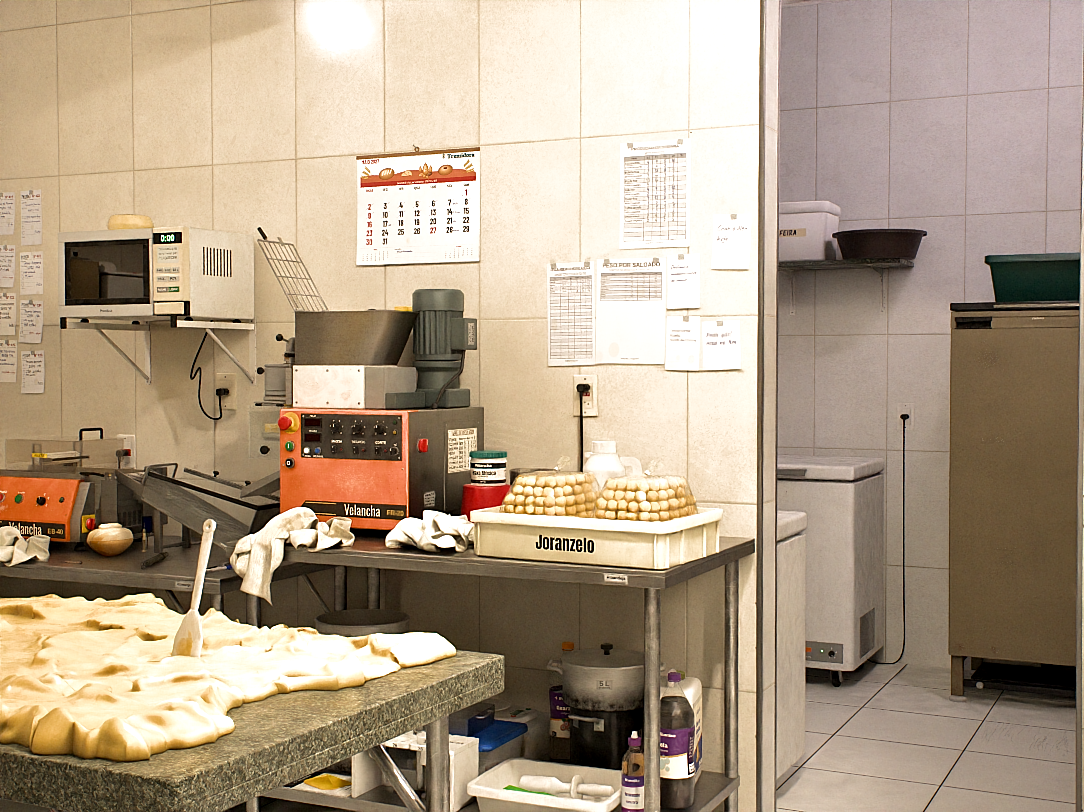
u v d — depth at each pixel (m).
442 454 3.907
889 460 6.265
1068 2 5.905
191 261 4.210
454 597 4.232
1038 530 5.365
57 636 2.304
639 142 3.939
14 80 4.939
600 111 3.989
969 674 6.050
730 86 3.823
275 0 4.459
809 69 6.379
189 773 1.686
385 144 4.298
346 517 3.820
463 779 3.520
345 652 2.332
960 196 6.108
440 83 4.210
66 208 4.853
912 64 6.183
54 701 1.934
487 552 3.413
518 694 4.146
